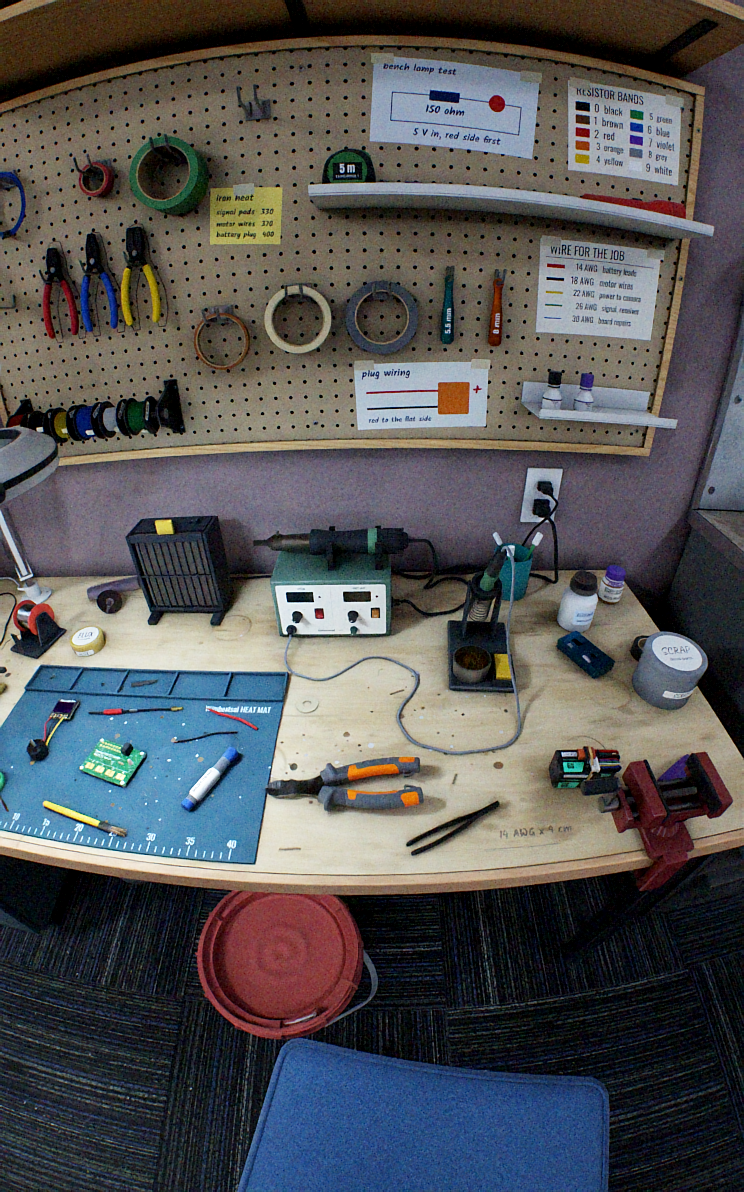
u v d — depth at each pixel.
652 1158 0.512
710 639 0.831
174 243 0.590
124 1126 0.563
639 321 0.671
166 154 0.500
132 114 0.471
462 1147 0.374
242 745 0.590
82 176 0.495
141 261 0.586
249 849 0.469
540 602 0.864
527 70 0.461
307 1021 0.639
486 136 0.520
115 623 0.801
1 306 0.607
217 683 0.683
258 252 0.609
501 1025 0.794
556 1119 0.388
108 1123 0.561
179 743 0.586
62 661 0.711
